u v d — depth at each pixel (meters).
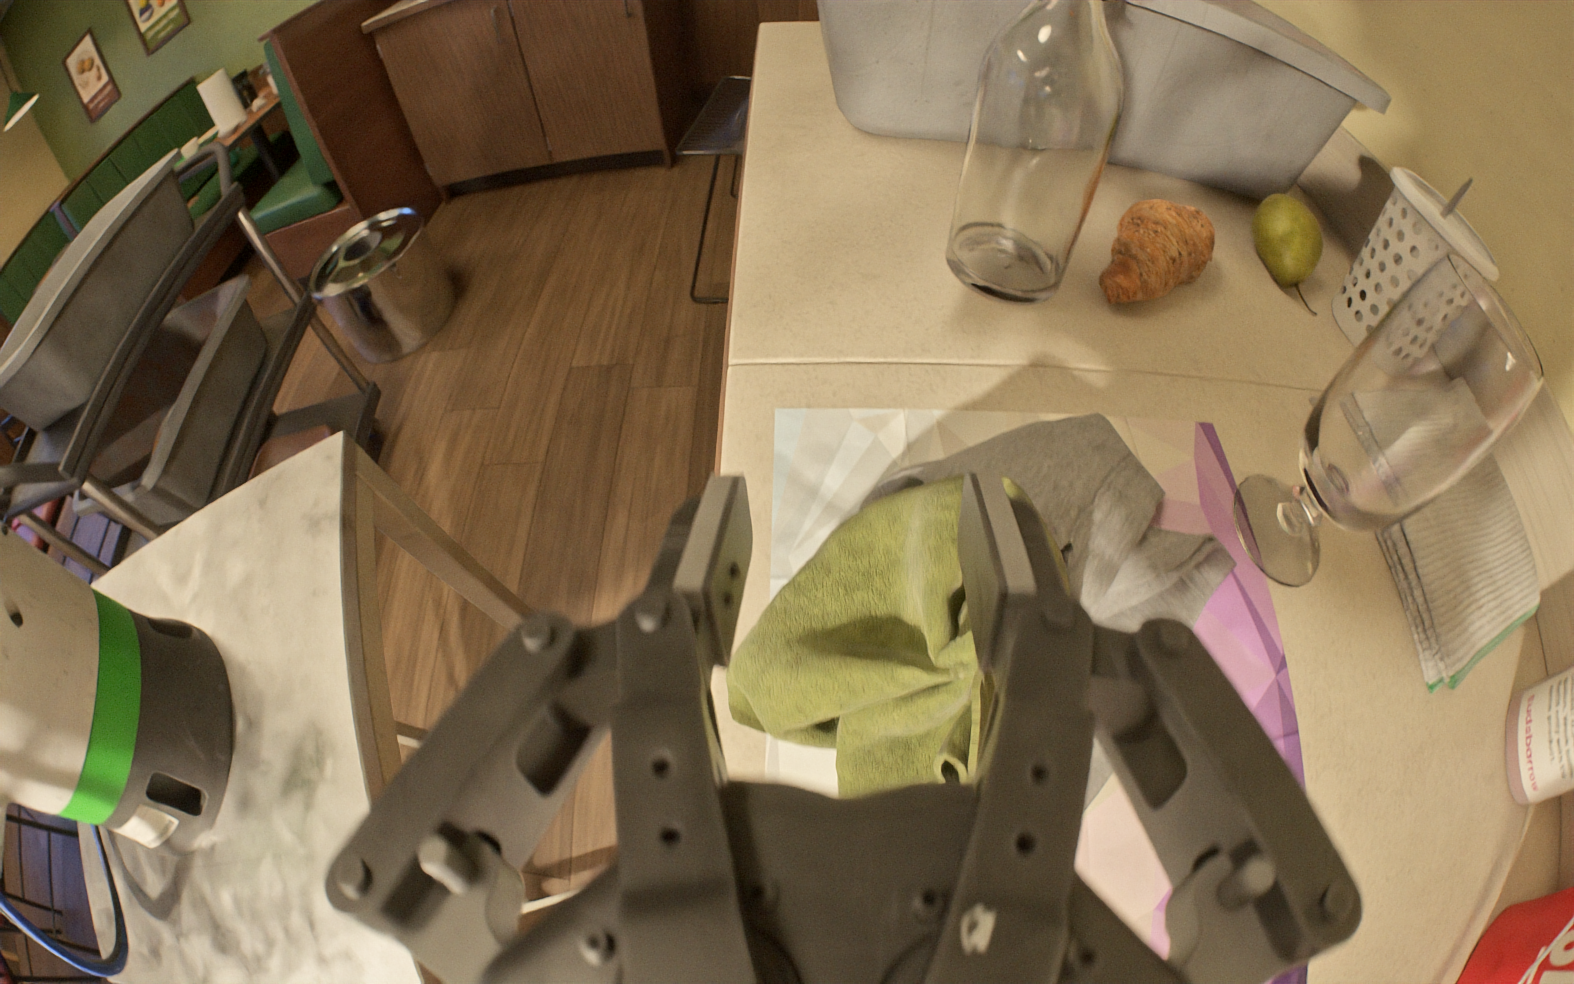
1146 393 0.272
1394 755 0.162
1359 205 0.346
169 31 1.195
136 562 0.273
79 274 0.387
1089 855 0.168
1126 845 0.168
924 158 0.390
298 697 0.232
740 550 0.122
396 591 1.187
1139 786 0.075
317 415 1.281
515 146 1.832
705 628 0.099
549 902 0.710
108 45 0.989
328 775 0.213
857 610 0.187
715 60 2.163
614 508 1.281
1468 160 0.195
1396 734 0.167
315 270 1.375
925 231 0.339
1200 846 0.058
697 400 1.426
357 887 0.050
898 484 0.219
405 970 0.169
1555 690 0.107
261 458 1.169
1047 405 0.268
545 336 1.570
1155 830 0.069
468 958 0.052
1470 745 0.149
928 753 0.182
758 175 0.378
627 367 1.491
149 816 0.152
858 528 0.201
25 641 0.095
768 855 0.059
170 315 0.812
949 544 0.167
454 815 0.064
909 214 0.349
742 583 0.124
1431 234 0.192
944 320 0.298
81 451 0.420
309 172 1.360
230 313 0.775
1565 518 0.145
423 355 1.570
